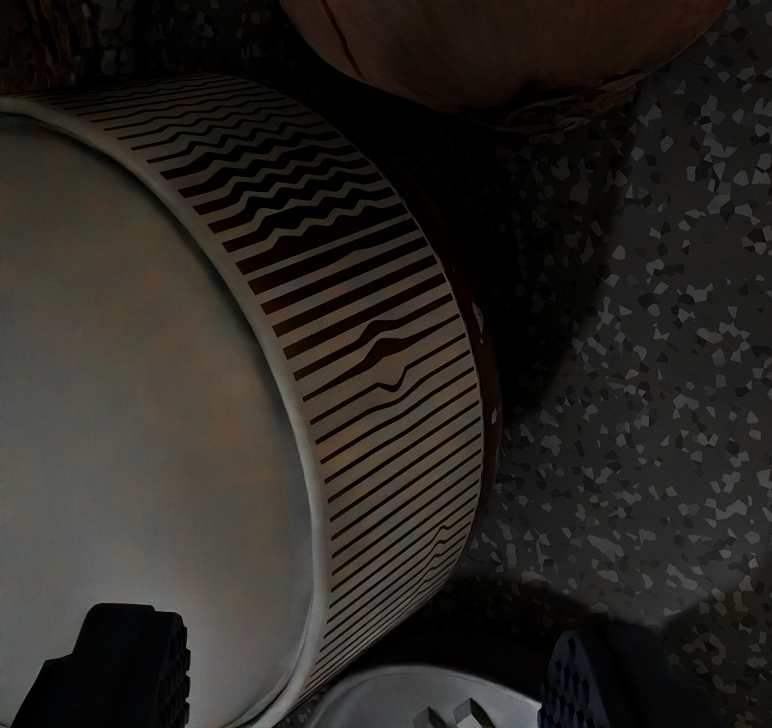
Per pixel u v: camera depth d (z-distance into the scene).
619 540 0.235
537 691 0.240
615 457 0.229
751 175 0.196
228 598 0.164
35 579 0.169
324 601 0.171
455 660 0.253
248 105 0.195
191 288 0.162
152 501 0.158
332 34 0.154
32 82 0.282
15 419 0.161
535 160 0.219
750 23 0.188
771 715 0.226
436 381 0.188
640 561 0.233
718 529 0.220
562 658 0.143
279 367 0.161
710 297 0.207
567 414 0.233
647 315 0.215
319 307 0.170
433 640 0.266
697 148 0.200
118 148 0.167
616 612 0.241
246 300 0.161
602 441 0.230
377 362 0.176
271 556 0.166
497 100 0.159
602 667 0.129
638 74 0.156
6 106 0.179
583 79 0.155
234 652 0.170
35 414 0.160
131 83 0.197
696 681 0.234
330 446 0.166
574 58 0.149
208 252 0.162
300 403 0.162
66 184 0.165
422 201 0.199
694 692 0.125
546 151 0.217
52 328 0.157
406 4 0.144
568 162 0.215
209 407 0.158
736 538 0.218
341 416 0.168
